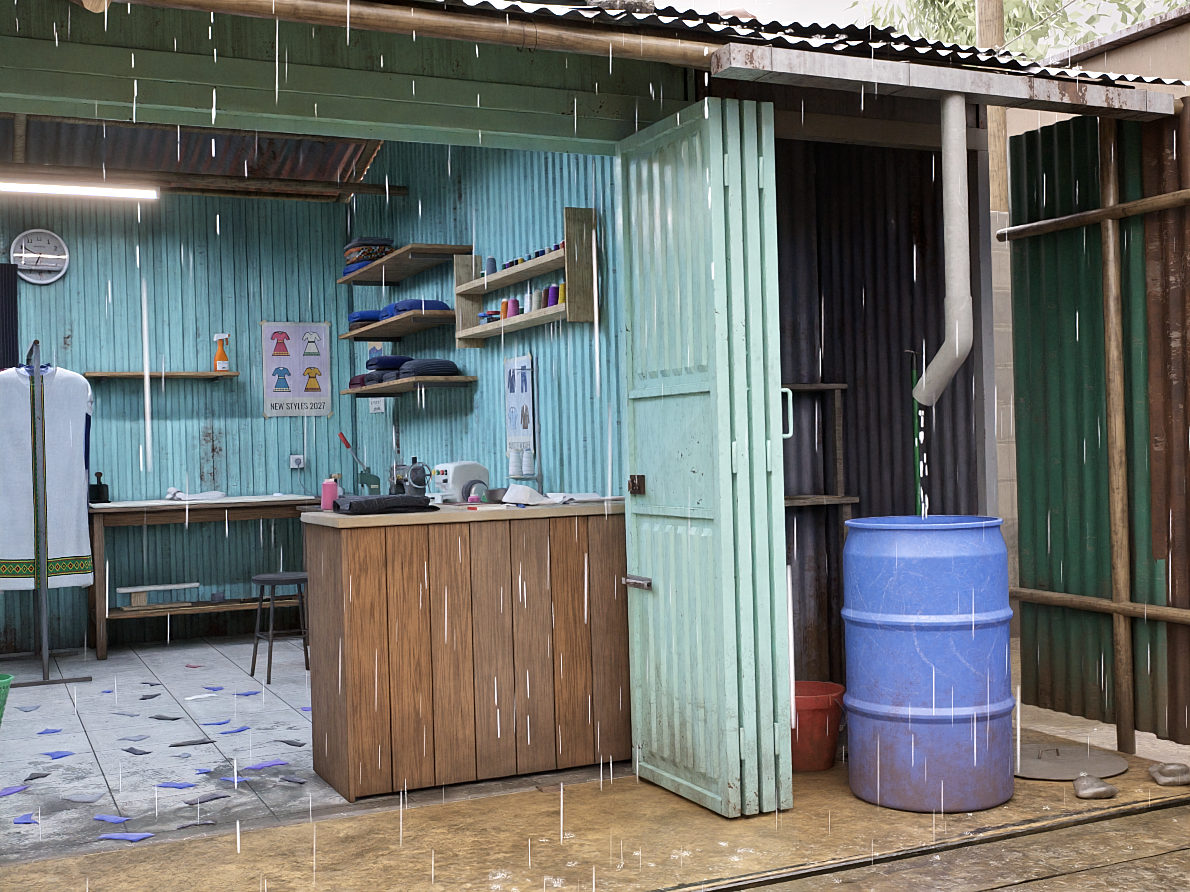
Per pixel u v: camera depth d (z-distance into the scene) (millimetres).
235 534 7841
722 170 3679
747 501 3701
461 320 6028
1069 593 4675
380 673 4034
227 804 4017
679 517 3920
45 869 3431
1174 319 4247
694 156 3761
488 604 4182
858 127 4615
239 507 7285
